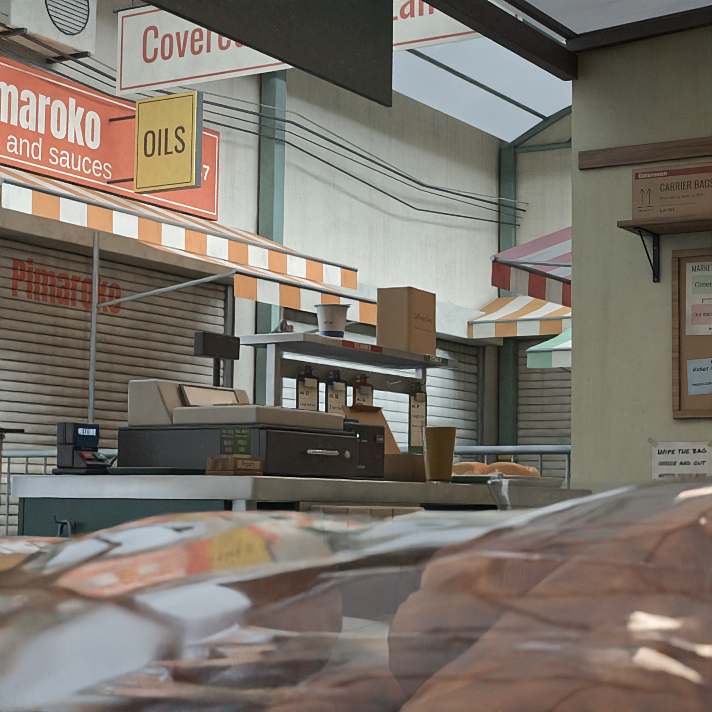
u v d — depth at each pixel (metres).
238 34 3.958
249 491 2.982
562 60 6.087
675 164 5.964
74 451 3.266
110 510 3.161
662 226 5.788
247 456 3.104
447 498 3.625
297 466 3.250
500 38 5.676
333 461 3.367
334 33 4.345
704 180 5.667
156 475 3.137
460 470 4.223
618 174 6.083
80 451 3.281
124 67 9.193
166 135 10.233
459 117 14.790
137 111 10.379
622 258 6.045
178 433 3.278
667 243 5.954
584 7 5.921
